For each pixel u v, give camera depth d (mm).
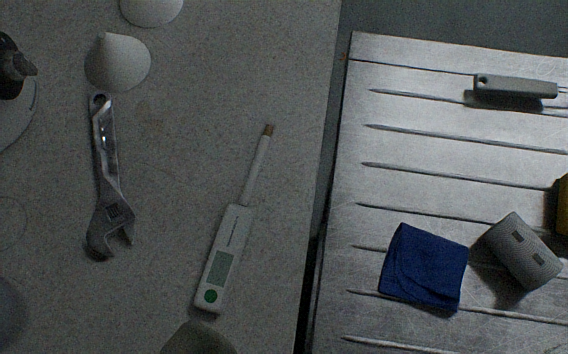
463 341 546
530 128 631
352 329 549
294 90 647
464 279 568
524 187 604
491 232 548
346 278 568
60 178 606
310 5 692
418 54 666
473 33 1753
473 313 556
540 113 637
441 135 625
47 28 677
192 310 555
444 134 626
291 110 638
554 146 623
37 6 689
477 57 665
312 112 637
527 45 1738
